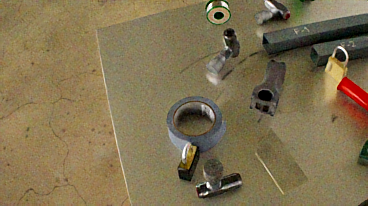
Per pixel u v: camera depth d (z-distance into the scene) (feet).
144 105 2.649
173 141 2.415
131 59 2.916
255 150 2.397
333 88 2.649
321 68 2.764
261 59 2.839
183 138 2.304
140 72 2.830
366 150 2.267
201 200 2.226
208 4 3.031
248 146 2.417
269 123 2.506
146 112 2.614
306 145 2.393
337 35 2.909
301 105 2.576
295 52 2.870
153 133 2.513
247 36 2.993
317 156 2.342
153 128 2.535
